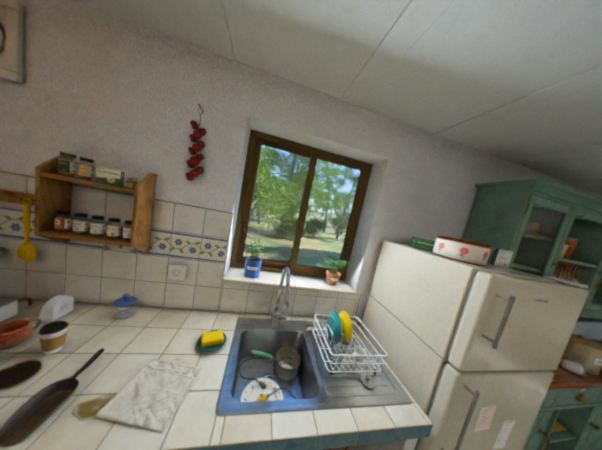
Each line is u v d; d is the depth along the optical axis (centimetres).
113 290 93.9
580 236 139.2
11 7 69.2
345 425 61.0
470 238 129.8
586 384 111.6
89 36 77.3
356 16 59.5
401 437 64.7
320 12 60.4
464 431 65.0
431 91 84.0
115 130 84.1
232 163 96.4
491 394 71.8
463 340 66.6
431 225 129.1
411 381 83.5
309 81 93.3
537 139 102.7
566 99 74.2
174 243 96.1
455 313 70.7
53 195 76.6
